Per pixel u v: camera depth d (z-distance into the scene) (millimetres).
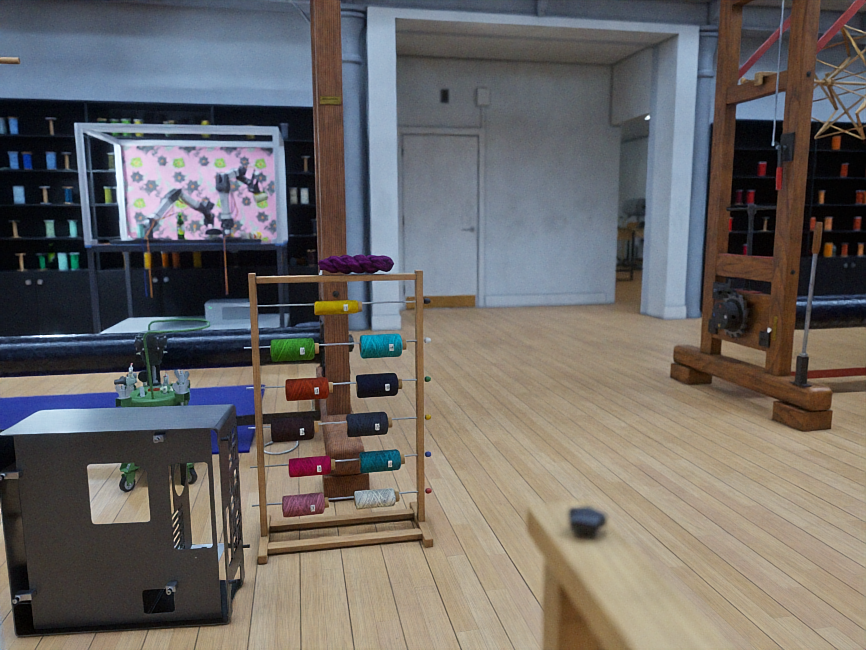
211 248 4886
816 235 3201
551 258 8258
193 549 1721
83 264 6213
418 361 2179
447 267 8013
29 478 1652
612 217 8336
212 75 6196
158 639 1680
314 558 2082
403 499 2522
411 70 7581
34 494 1660
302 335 3045
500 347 5577
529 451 3043
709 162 7302
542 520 673
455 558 2077
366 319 6832
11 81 5880
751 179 7329
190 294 6090
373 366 4864
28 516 1667
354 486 2511
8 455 1667
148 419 1726
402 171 7733
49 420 1722
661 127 7025
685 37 6668
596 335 6142
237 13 6159
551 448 3082
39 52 5889
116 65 6025
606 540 630
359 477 2509
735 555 2086
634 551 609
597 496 2540
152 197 5712
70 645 1657
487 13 6256
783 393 3446
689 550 2120
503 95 7833
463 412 3674
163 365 2941
